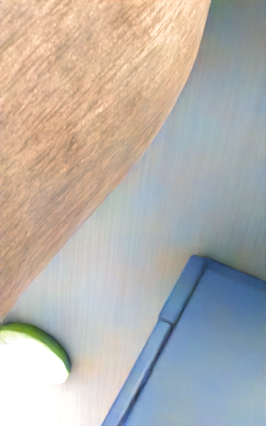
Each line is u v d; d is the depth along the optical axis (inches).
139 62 8.66
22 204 7.86
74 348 20.28
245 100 13.14
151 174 15.13
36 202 8.03
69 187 8.39
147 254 16.70
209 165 14.40
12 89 7.53
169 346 14.64
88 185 8.70
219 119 13.62
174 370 14.37
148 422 13.79
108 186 9.25
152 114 9.28
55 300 19.20
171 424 13.80
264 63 12.51
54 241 8.64
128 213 16.11
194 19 9.53
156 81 9.03
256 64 12.59
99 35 8.16
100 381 20.84
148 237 16.34
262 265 15.52
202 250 15.94
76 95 8.06
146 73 8.81
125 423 13.78
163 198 15.42
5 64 7.48
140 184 15.43
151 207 15.72
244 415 13.96
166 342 14.75
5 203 7.67
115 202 16.05
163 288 17.22
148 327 18.38
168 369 14.38
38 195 8.02
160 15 8.78
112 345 19.48
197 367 14.43
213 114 13.60
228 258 15.78
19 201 7.82
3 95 7.47
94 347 19.86
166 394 14.11
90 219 16.71
